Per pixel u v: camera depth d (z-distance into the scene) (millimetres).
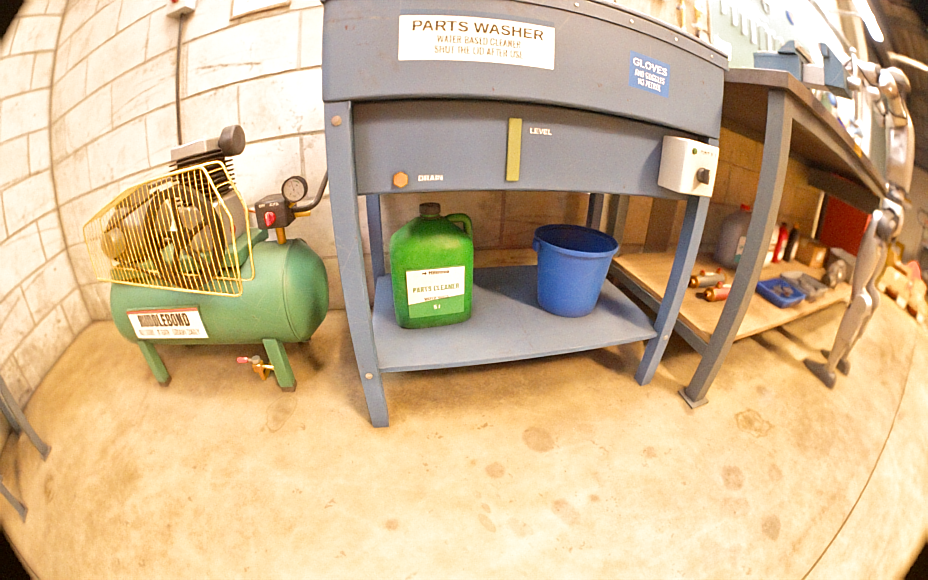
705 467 580
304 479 582
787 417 643
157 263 545
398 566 438
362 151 491
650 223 1282
